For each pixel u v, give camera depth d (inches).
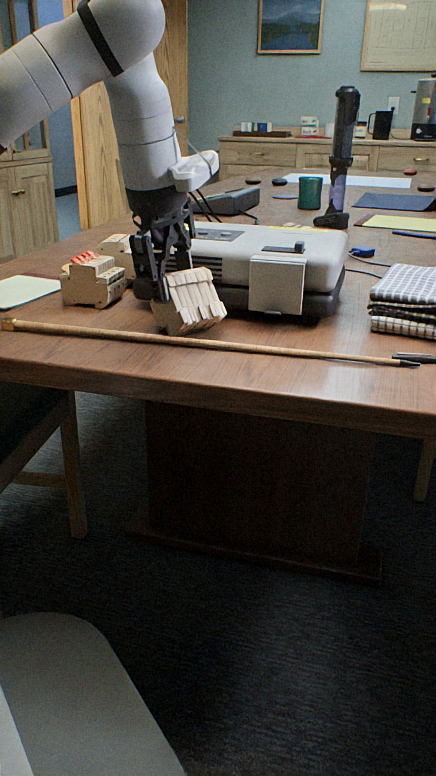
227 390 26.73
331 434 52.14
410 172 124.11
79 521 60.72
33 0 142.53
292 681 46.75
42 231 159.06
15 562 58.52
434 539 62.78
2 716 30.43
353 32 178.91
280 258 32.49
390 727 43.37
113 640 50.09
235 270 33.94
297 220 69.01
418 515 66.52
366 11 175.37
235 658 48.64
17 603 53.66
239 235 37.28
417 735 42.84
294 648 49.65
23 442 46.69
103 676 33.14
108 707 31.42
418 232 63.14
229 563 58.91
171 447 57.23
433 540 62.63
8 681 32.75
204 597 54.71
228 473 56.70
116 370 28.08
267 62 188.25
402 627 51.88
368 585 56.28
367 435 51.26
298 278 32.10
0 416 45.27
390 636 50.96
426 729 43.27
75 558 59.19
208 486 57.95
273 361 29.43
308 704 44.95
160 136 26.79
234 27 186.71
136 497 68.74
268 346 30.23
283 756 41.27
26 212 151.25
